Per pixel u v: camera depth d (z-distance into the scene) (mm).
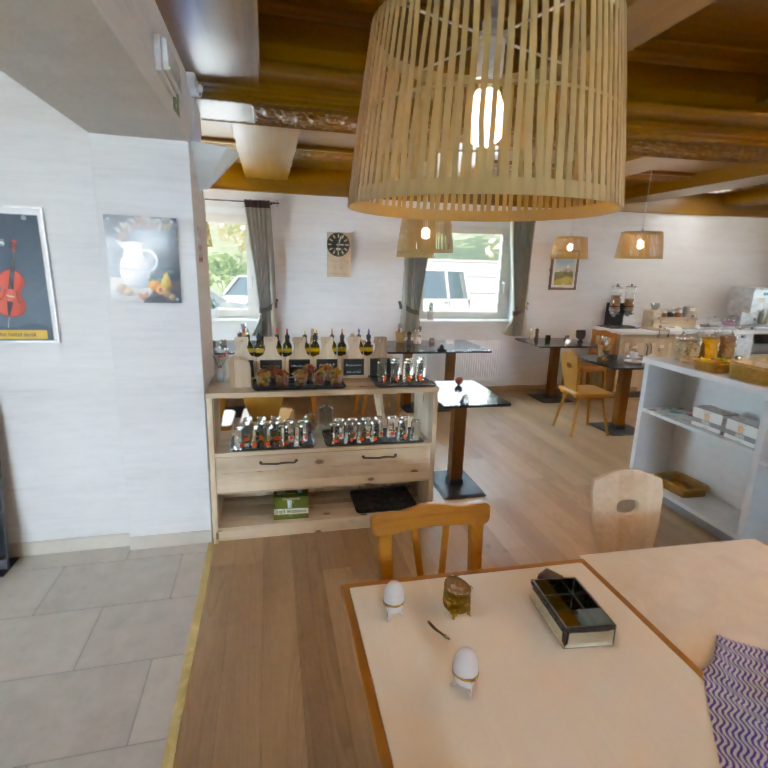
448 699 1111
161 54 1826
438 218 1020
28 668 2139
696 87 3146
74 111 2101
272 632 2357
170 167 2567
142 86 1750
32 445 2785
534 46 598
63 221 2567
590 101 627
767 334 7319
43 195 2524
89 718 1917
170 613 2467
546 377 7097
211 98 2764
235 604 2539
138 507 2941
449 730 1040
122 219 2556
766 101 3226
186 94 2556
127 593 2605
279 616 2462
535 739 1028
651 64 3051
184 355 2795
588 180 640
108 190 2533
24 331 2633
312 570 2827
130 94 1843
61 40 1406
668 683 1178
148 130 2361
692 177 5556
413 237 3967
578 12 606
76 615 2445
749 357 7002
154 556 2924
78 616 2439
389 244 6183
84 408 2797
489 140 611
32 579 2705
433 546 3099
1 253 2532
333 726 1900
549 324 6911
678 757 1006
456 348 5750
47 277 2600
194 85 2575
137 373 2765
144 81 1699
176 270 2664
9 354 2657
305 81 2711
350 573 2809
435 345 5918
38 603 2524
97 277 2658
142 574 2759
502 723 1060
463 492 3803
